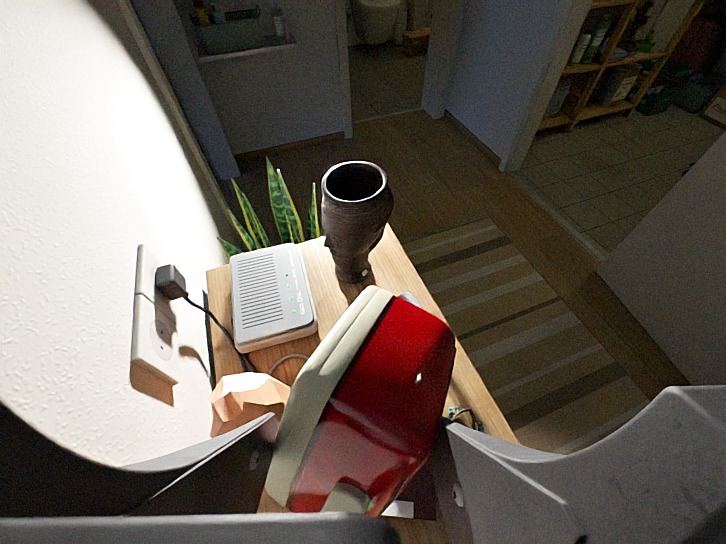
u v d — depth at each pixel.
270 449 0.123
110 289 0.316
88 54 0.431
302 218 1.839
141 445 0.287
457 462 0.095
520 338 1.375
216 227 0.908
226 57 1.547
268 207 1.898
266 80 1.865
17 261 0.218
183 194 0.681
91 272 0.295
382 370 0.114
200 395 0.446
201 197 0.840
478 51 1.966
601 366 1.296
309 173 2.092
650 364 1.303
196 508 0.068
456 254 1.660
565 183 2.008
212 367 0.527
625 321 1.422
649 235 1.285
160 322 0.378
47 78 0.319
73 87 0.365
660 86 2.462
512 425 1.168
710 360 1.158
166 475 0.059
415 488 0.392
